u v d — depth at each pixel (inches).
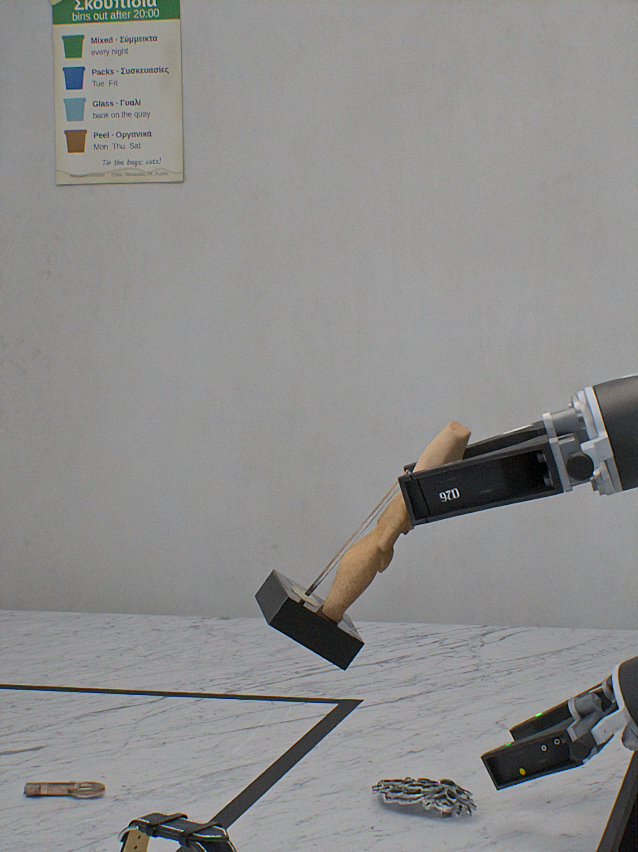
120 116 85.80
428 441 84.06
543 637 77.84
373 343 84.22
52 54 86.33
